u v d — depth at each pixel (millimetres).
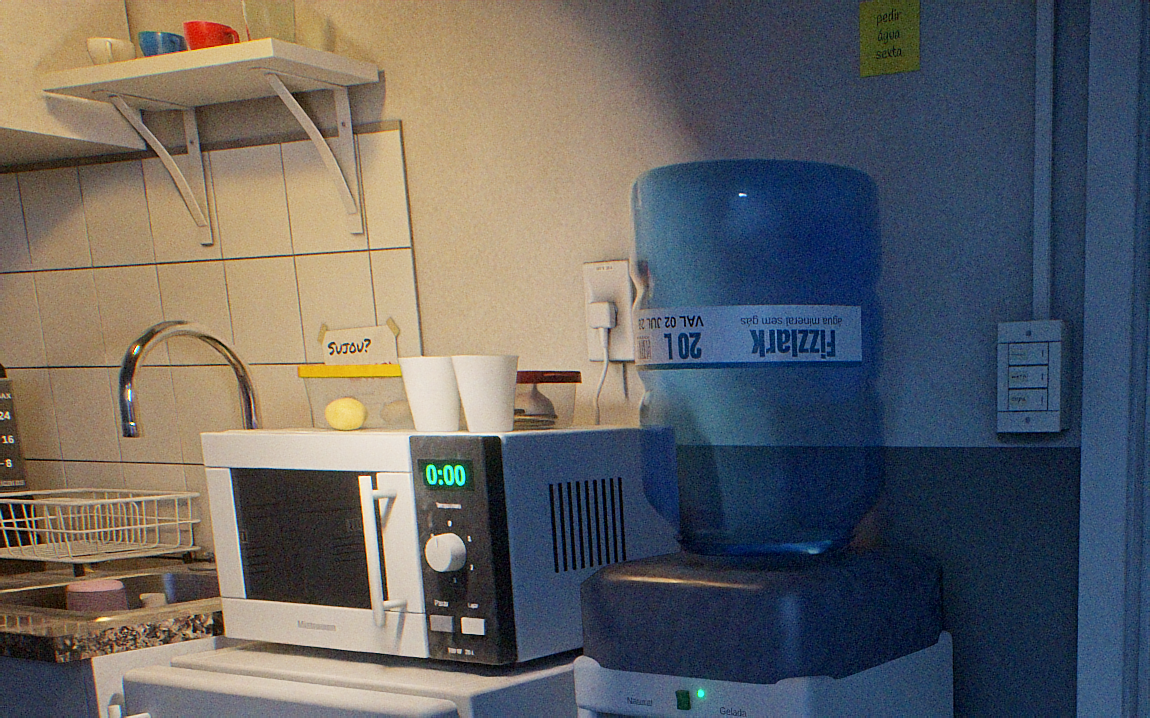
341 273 2100
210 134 2178
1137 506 1613
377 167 2026
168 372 2323
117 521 2462
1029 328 1576
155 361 2331
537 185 1910
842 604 1469
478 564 1551
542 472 1595
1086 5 1521
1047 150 1560
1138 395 1580
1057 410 1580
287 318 2171
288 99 1948
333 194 2075
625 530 1728
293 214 2120
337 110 2030
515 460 1557
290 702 1547
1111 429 1586
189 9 2145
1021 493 1665
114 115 2199
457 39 1924
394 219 2031
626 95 1815
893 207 1671
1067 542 1650
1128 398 1572
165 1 2165
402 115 1995
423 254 2029
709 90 1757
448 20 1925
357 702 1502
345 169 2045
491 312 1991
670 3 1759
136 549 2368
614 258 1874
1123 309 1553
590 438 1659
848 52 1660
